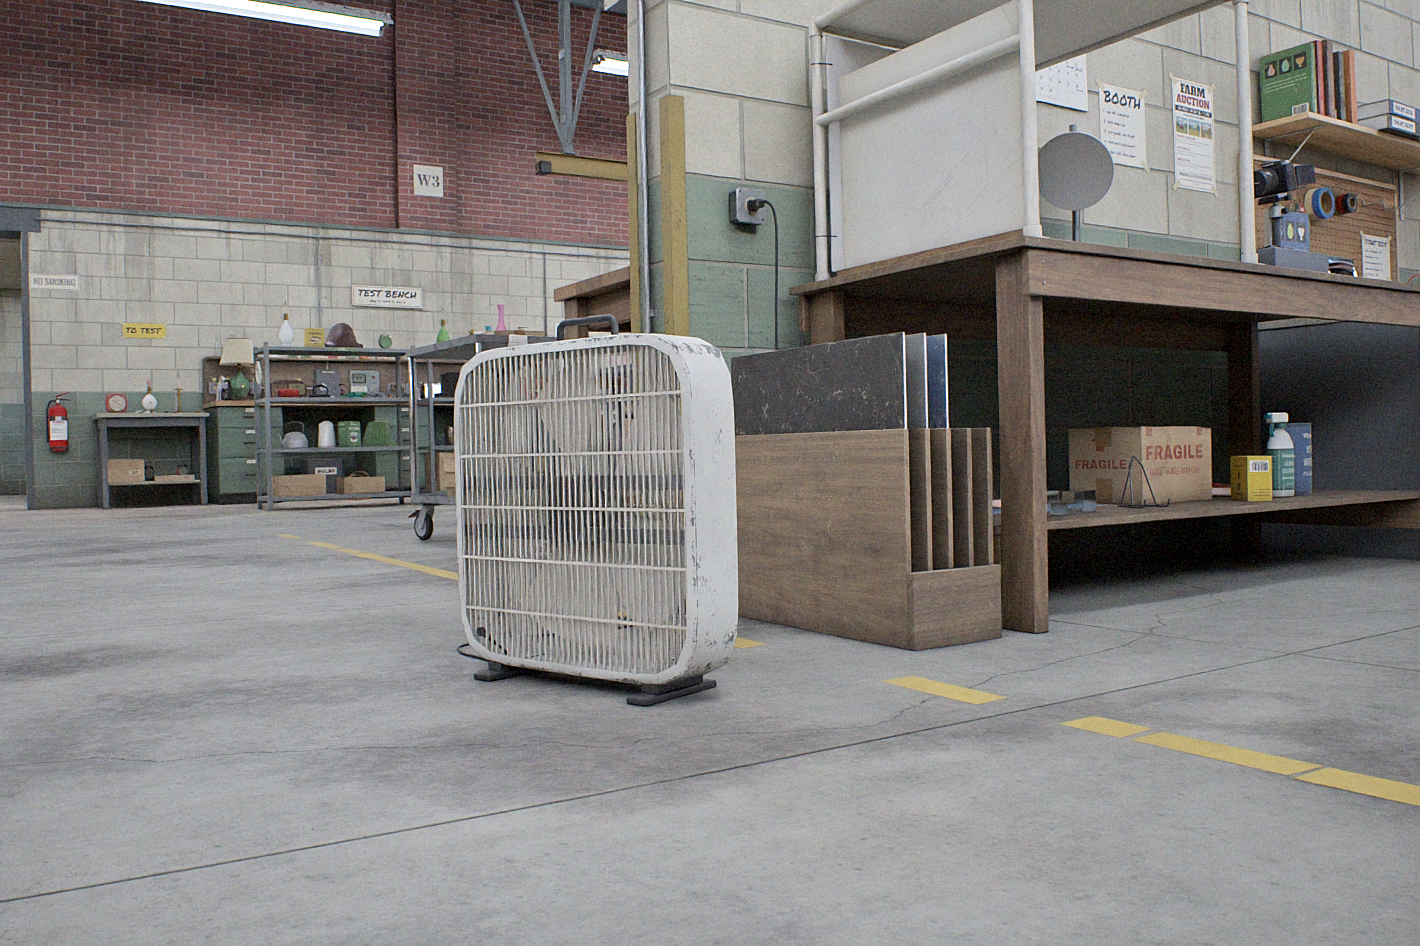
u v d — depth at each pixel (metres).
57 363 9.849
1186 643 2.072
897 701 1.672
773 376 2.476
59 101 9.929
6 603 3.074
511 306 12.071
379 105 11.430
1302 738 1.389
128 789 1.290
